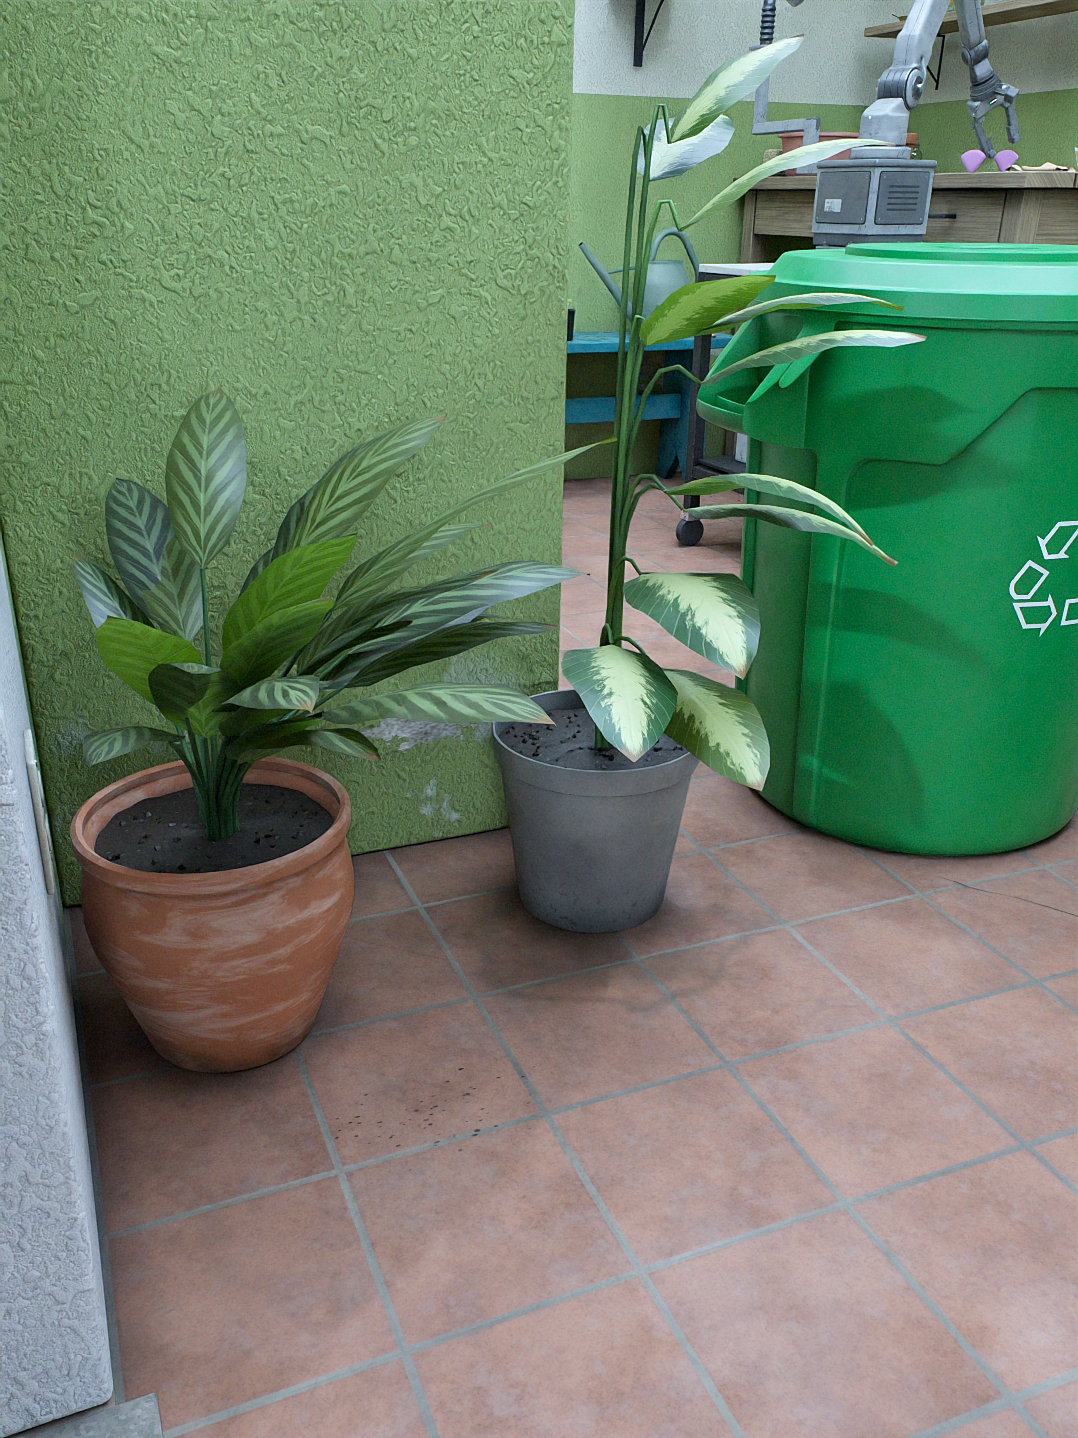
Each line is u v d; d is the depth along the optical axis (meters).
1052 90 3.246
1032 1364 0.938
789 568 1.611
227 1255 1.016
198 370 1.324
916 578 1.491
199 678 1.018
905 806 1.616
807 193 3.407
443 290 1.393
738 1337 0.952
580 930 1.464
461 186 1.359
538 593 1.583
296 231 1.311
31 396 1.272
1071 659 1.544
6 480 1.293
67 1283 0.839
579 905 1.444
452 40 1.301
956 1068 1.250
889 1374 0.926
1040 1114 1.190
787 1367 0.929
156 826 1.215
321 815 1.242
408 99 1.306
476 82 1.325
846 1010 1.335
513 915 1.498
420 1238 1.035
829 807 1.669
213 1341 0.942
